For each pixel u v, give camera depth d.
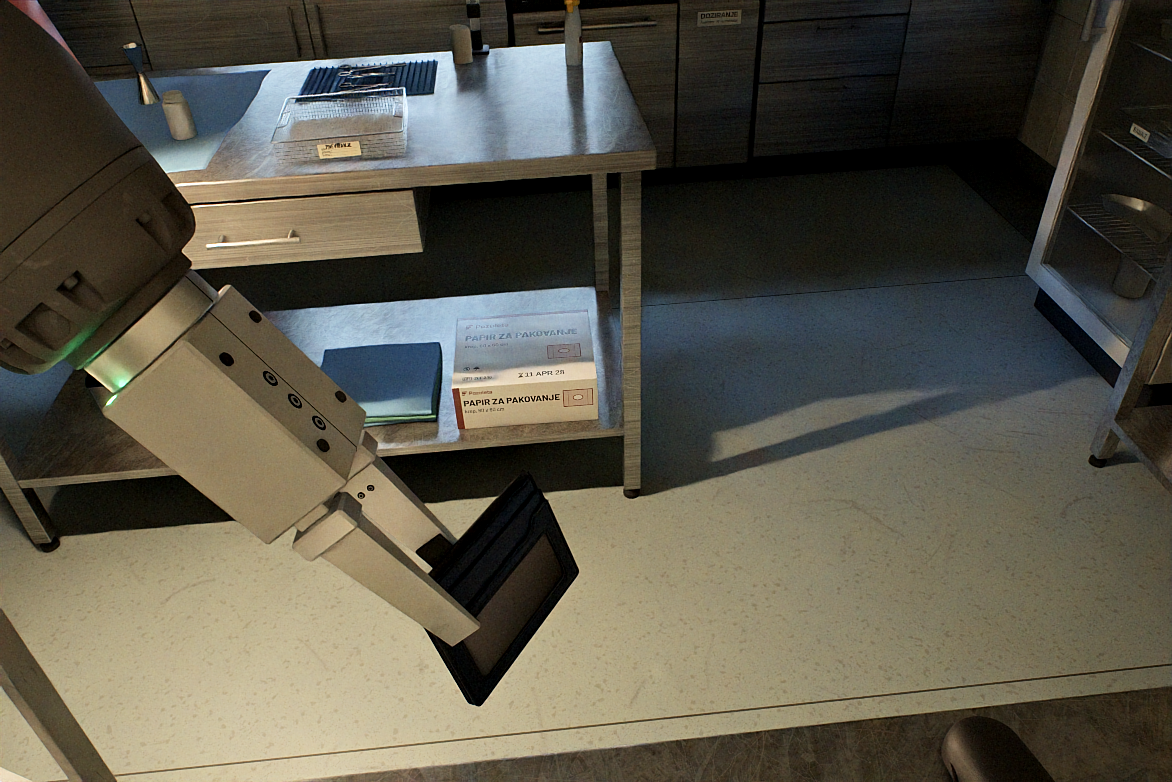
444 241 3.318
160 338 0.343
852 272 3.020
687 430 2.381
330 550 0.388
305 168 1.610
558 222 3.409
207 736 1.701
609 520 2.123
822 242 3.200
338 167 1.608
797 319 2.798
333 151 1.609
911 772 0.651
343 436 0.394
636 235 1.747
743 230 3.298
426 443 2.027
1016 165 3.645
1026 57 3.394
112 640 1.892
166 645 1.876
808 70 3.347
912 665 1.768
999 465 2.225
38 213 0.302
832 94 3.412
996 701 1.697
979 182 3.556
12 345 0.325
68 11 2.954
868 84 3.401
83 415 2.162
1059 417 2.366
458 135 1.713
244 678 1.803
